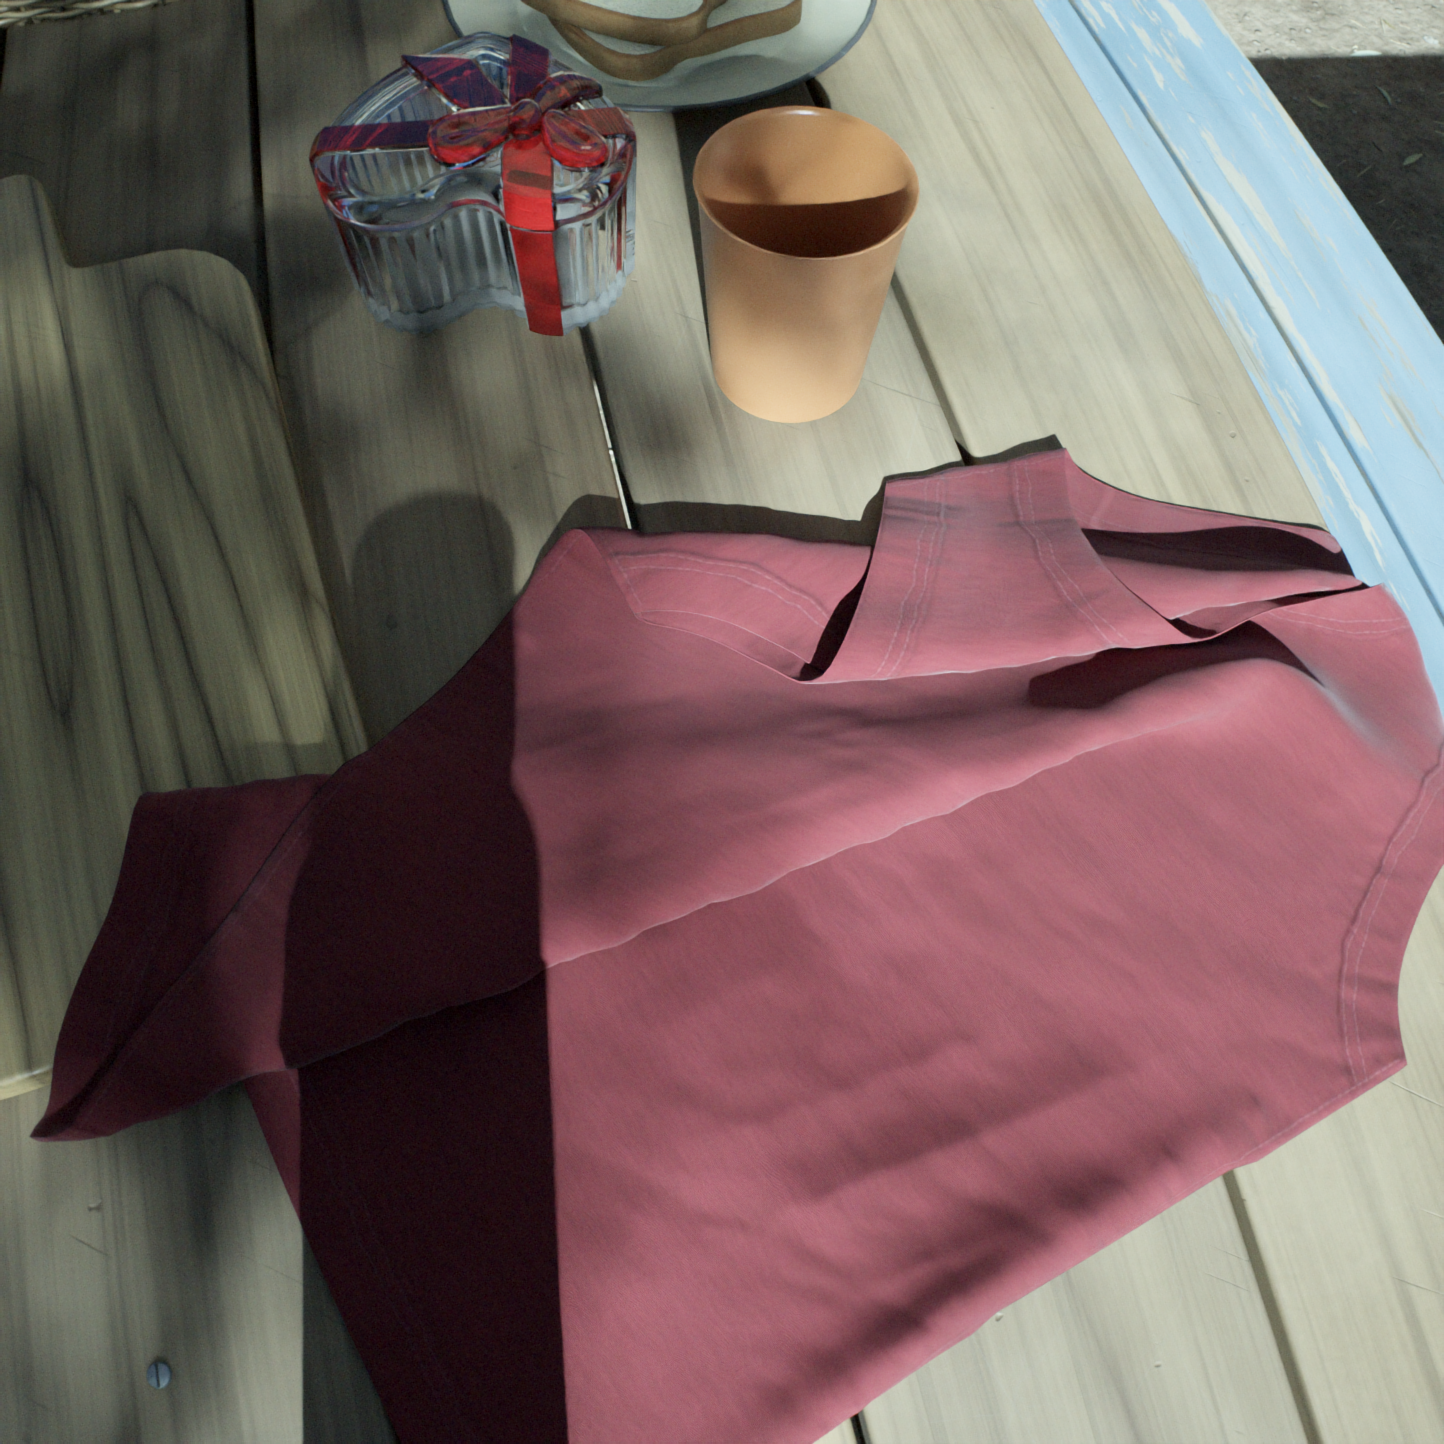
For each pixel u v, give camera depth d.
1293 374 0.920
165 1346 0.351
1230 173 1.013
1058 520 0.475
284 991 0.374
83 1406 0.342
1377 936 0.417
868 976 0.406
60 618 0.433
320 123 0.570
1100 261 0.547
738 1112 0.386
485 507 0.480
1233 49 1.088
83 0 0.592
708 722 0.436
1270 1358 0.360
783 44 0.595
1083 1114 0.389
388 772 0.406
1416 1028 0.405
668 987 0.402
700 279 0.532
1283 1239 0.375
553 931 0.393
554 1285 0.362
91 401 0.474
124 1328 0.352
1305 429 0.897
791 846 0.409
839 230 0.480
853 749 0.425
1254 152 1.027
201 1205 0.369
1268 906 0.420
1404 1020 0.407
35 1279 0.357
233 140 0.564
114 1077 0.363
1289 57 1.782
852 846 0.418
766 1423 0.345
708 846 0.407
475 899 0.398
